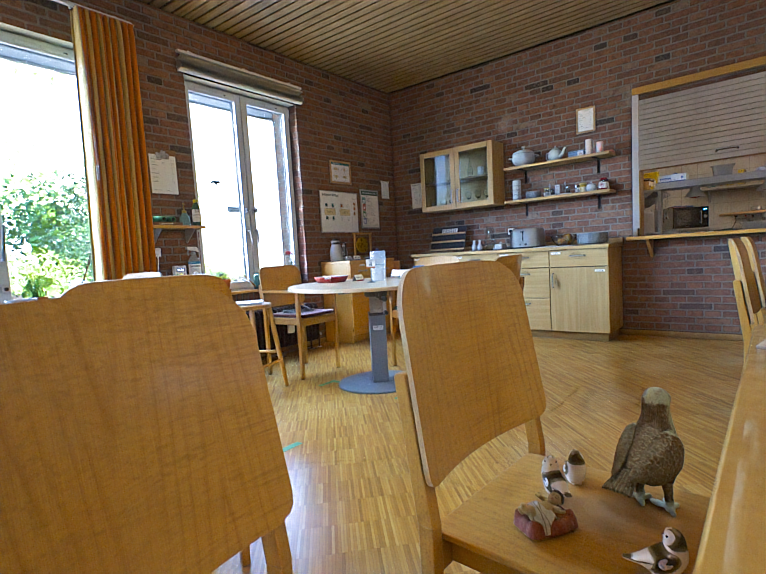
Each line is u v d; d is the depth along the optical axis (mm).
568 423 2499
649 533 769
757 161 7018
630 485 747
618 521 804
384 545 1552
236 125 4525
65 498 481
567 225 4990
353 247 5659
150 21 3834
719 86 4125
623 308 4750
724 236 4221
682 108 4290
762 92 3967
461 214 5719
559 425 2478
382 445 2344
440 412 840
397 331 5643
